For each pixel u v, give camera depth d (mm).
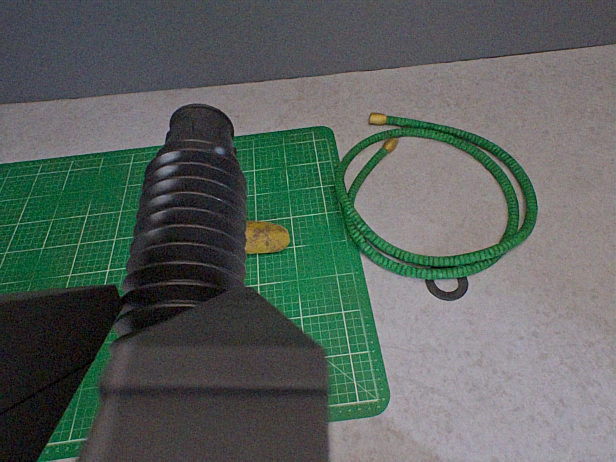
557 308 444
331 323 449
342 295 468
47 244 543
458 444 375
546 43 708
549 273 469
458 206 535
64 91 726
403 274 471
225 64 700
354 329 443
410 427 385
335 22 650
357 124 645
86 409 414
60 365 104
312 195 561
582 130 600
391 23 658
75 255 529
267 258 505
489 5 645
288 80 728
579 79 669
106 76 706
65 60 677
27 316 91
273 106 687
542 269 473
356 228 506
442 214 529
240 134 650
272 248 491
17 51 660
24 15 614
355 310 456
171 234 145
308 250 508
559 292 455
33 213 577
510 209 513
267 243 487
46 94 729
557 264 475
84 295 114
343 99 685
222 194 165
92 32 641
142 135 666
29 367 92
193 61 691
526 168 565
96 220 562
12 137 684
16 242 548
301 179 580
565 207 522
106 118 698
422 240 507
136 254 142
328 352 430
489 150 583
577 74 677
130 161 627
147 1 607
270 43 673
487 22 668
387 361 423
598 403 387
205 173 164
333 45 683
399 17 650
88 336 117
